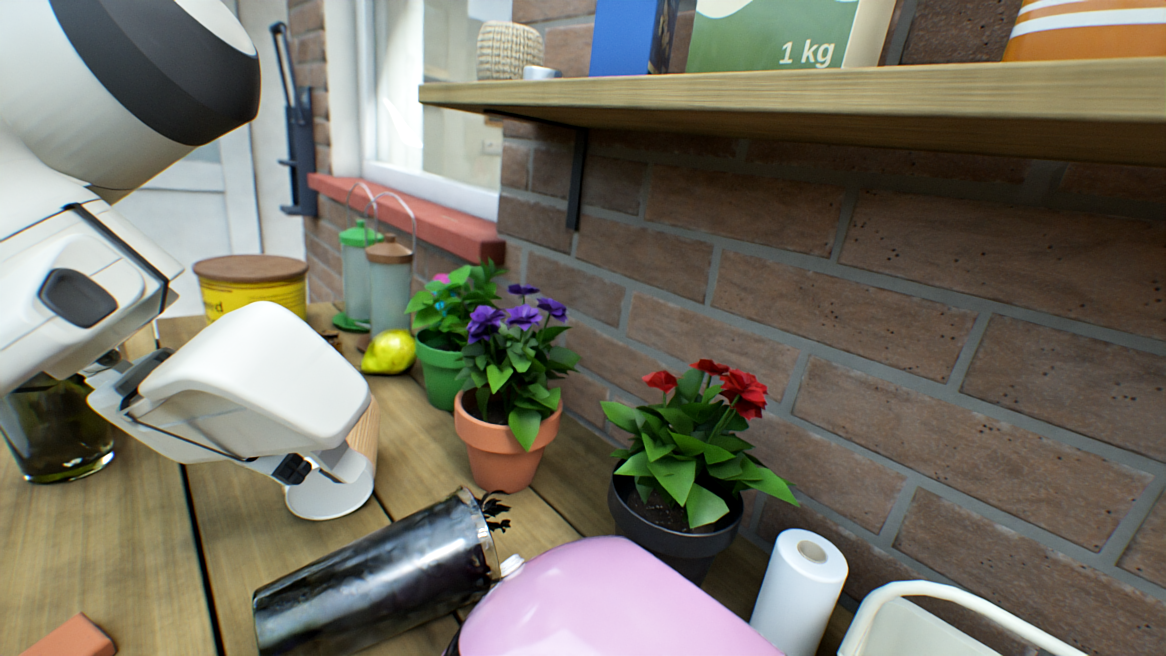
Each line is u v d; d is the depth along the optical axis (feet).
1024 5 0.747
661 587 0.626
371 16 4.200
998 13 1.031
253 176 7.352
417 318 2.031
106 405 0.920
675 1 1.419
